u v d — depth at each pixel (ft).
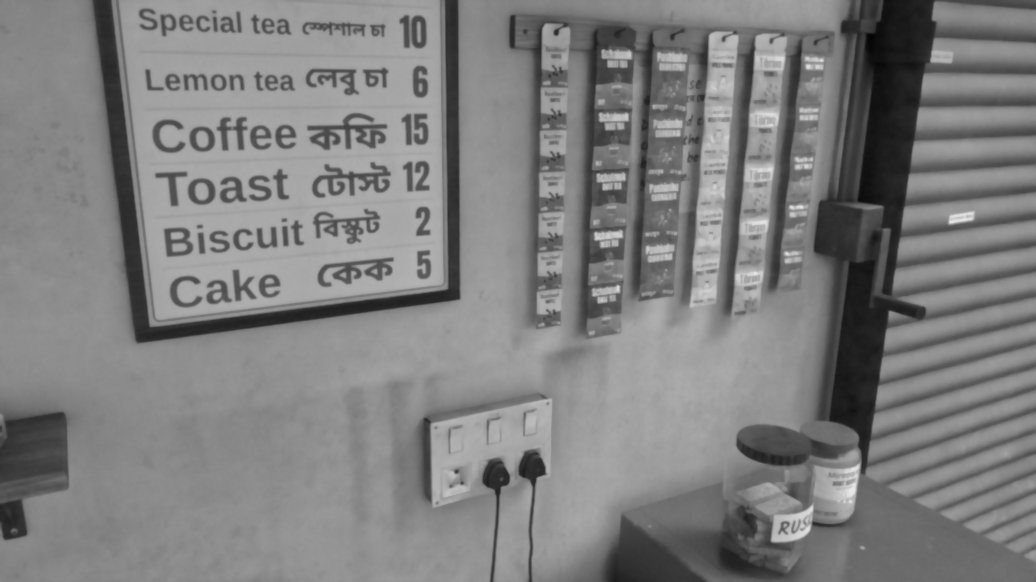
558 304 4.063
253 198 3.266
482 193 3.800
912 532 4.415
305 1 3.178
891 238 4.890
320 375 3.626
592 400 4.449
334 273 3.512
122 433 3.267
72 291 3.050
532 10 3.694
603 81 3.856
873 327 5.036
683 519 4.512
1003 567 4.111
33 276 2.974
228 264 3.282
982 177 6.483
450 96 3.546
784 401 5.256
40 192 2.919
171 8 2.956
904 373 6.596
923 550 4.249
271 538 3.705
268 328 3.456
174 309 3.222
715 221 4.431
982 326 6.995
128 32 2.908
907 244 6.233
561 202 3.924
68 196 2.966
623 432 4.622
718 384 4.911
